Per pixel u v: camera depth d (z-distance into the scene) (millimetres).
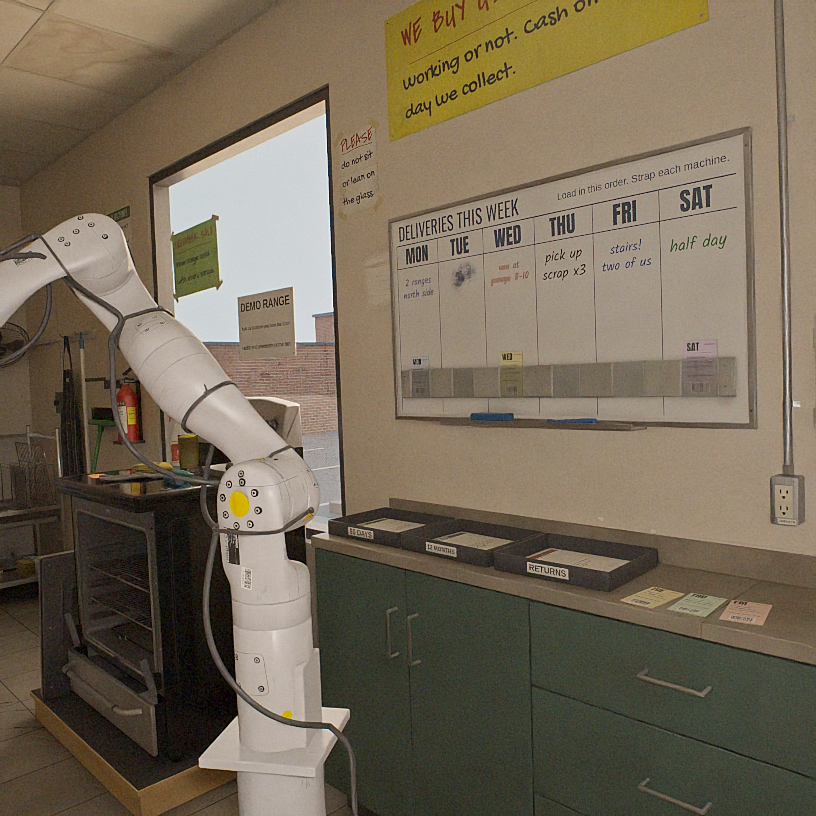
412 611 1881
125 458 3954
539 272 1919
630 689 1437
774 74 1480
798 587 1491
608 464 1819
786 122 1452
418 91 2205
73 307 4385
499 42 1974
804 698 1200
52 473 4845
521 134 1948
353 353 2507
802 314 1473
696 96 1601
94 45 2975
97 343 4144
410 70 2223
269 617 784
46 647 2778
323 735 825
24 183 4931
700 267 1608
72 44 2956
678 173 1630
